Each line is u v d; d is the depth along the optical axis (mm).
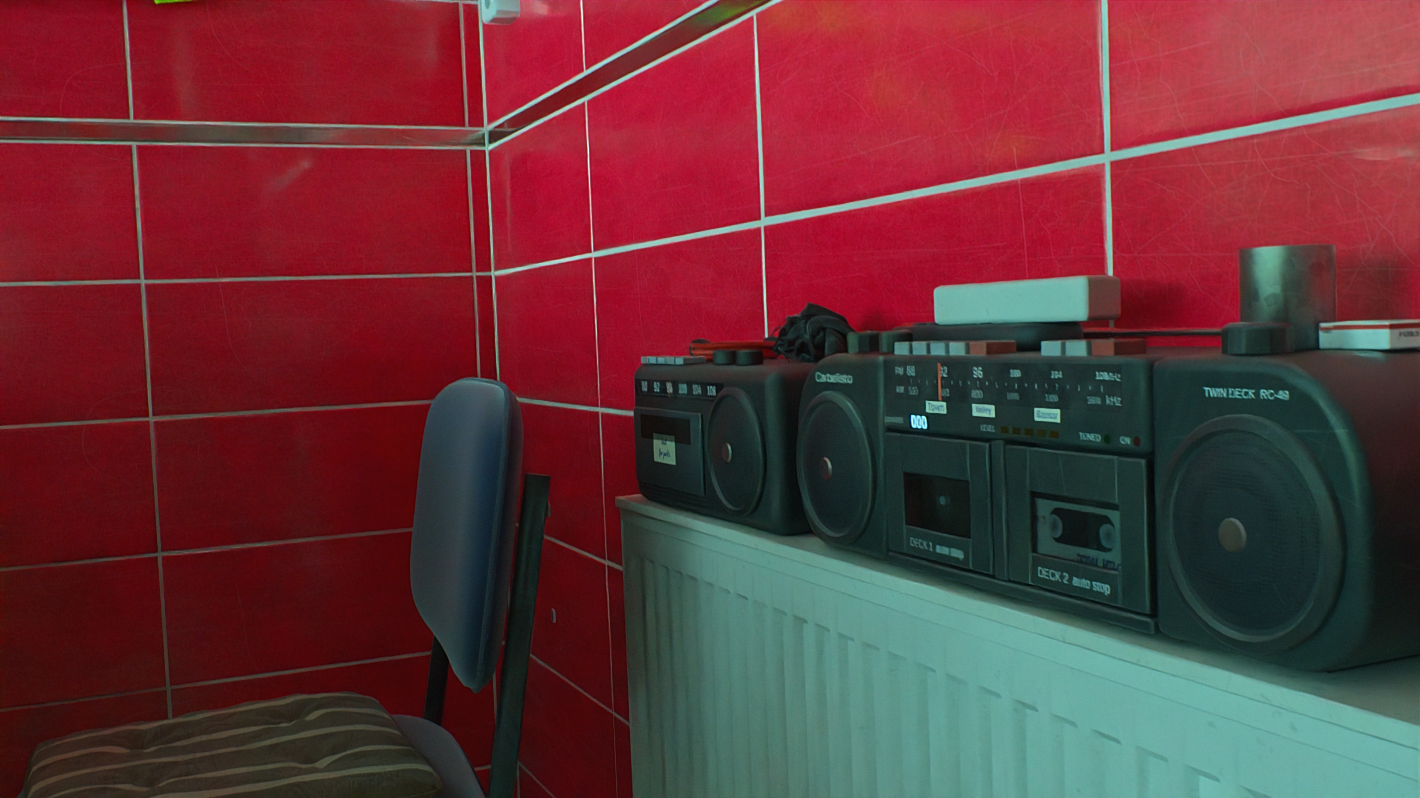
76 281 1996
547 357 2005
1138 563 671
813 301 1254
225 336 2081
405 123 2179
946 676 833
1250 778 612
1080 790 732
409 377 2197
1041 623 732
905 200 1103
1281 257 656
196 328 2064
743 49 1354
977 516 793
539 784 2185
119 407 2025
